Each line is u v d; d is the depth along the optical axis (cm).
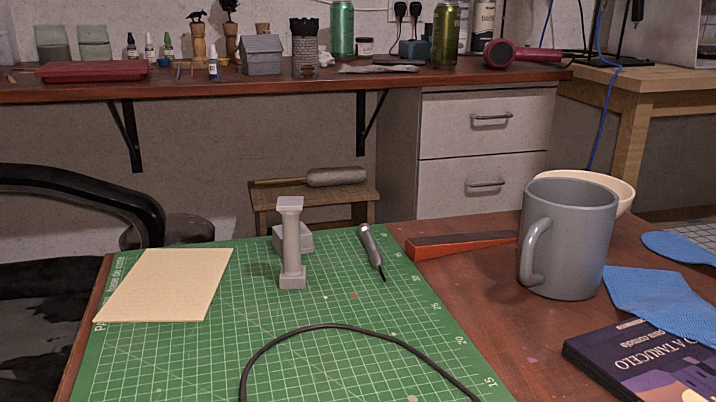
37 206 157.6
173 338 43.2
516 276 52.4
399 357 41.2
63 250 164.1
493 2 163.0
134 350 41.8
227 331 44.1
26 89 108.4
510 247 59.1
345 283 51.2
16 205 156.1
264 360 40.8
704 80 129.0
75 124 152.4
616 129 200.6
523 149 147.7
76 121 152.2
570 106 192.0
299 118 168.2
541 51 135.3
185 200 168.2
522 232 50.3
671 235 61.5
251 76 126.1
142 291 49.4
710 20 170.9
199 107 159.3
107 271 53.7
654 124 204.2
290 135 169.4
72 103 150.3
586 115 195.1
